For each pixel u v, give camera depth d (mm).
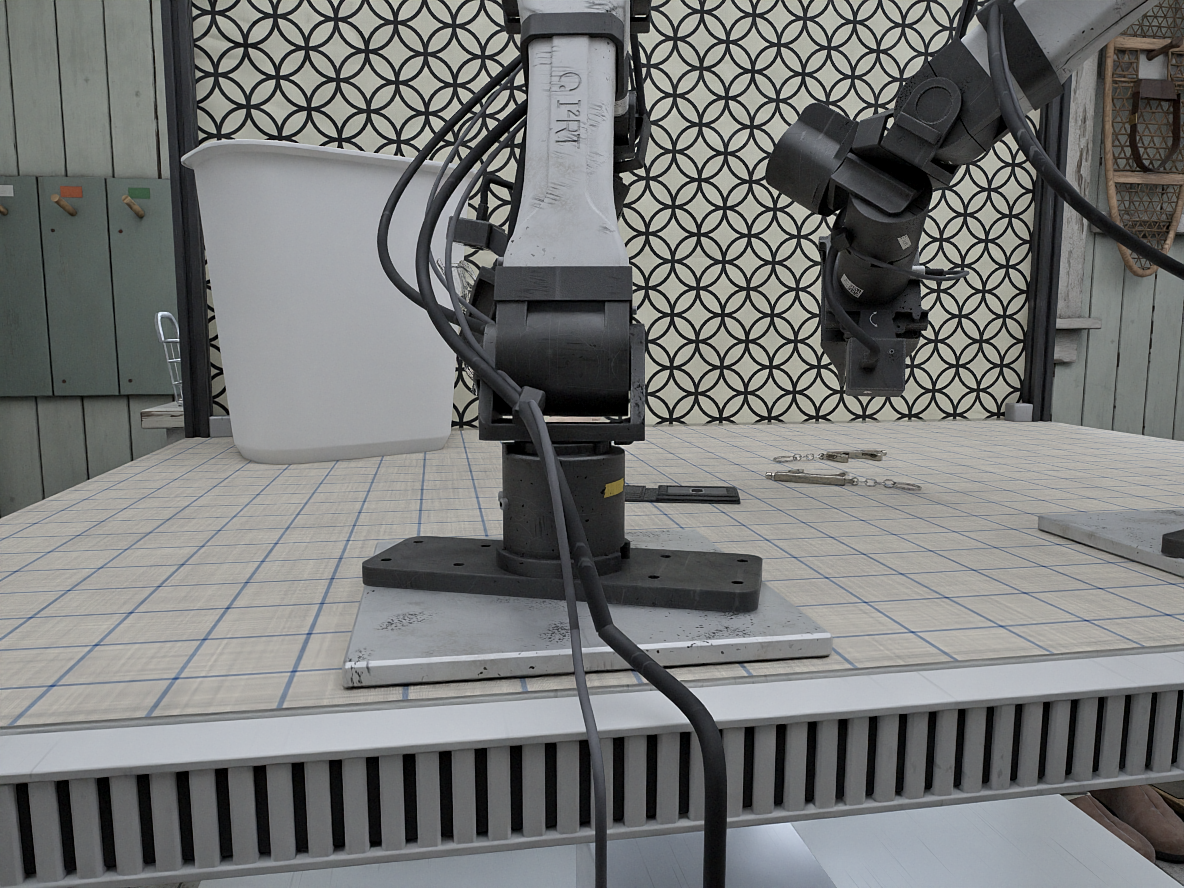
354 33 1134
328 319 905
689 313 1259
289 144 841
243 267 867
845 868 1146
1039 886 1106
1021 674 365
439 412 1008
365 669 341
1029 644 391
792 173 659
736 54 1223
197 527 623
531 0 496
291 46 1123
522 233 452
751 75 1230
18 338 1753
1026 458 960
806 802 341
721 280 1261
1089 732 353
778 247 1269
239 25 1110
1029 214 1330
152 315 1789
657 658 362
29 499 1813
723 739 327
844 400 1317
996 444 1078
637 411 428
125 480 817
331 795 305
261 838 303
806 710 331
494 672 350
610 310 434
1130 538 544
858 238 650
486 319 529
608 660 358
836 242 656
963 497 736
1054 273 1318
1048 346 1333
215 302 930
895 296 706
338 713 328
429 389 993
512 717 325
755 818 331
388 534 602
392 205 667
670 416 1274
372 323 935
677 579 420
